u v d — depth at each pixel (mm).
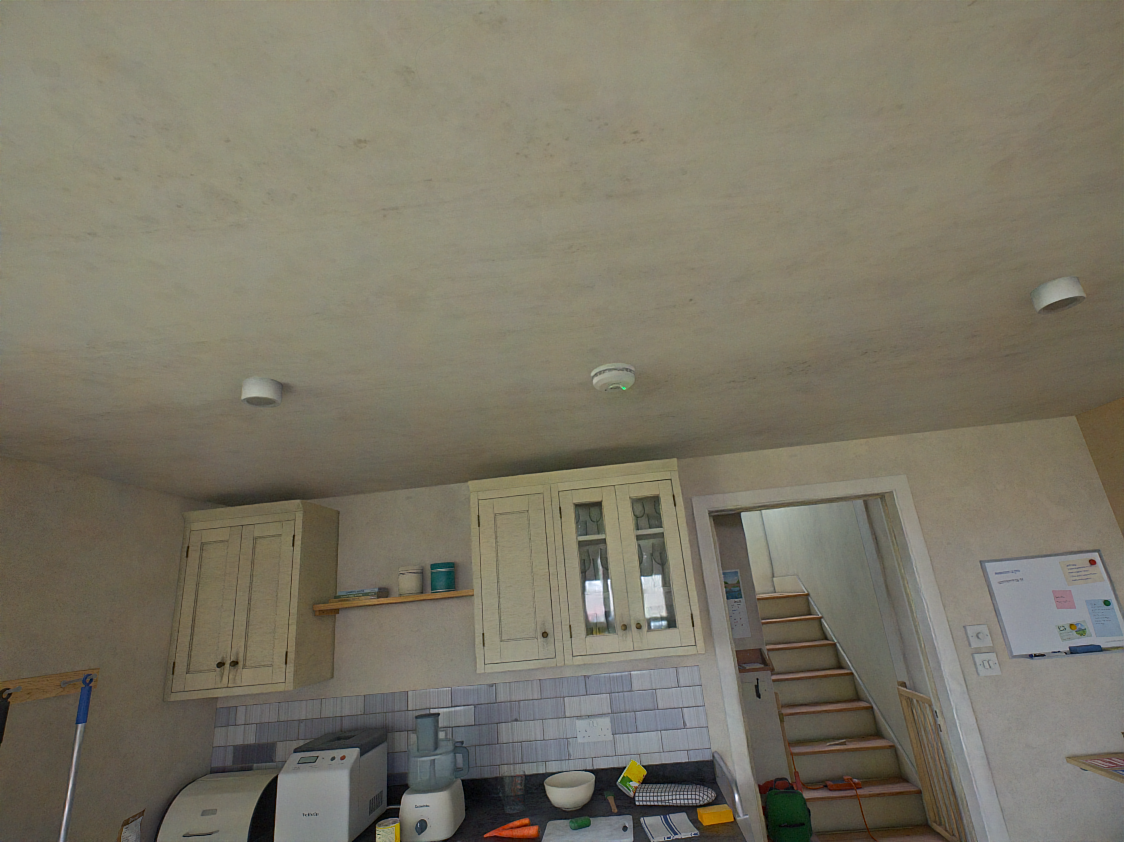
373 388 1505
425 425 1843
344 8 564
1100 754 2170
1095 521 2424
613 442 2268
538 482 2359
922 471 2554
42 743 1767
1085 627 2296
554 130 735
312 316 1124
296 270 973
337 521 2712
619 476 2339
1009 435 2567
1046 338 1609
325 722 2454
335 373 1392
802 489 2561
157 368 1278
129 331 1114
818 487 2557
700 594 2480
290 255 932
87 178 739
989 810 2137
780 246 1039
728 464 2645
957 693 2263
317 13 566
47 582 1840
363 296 1071
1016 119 791
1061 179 928
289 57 607
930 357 1670
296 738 2444
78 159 709
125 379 1316
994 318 1441
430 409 1702
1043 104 769
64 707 1848
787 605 4953
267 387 1374
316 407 1599
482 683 2451
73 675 1870
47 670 1808
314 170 762
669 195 877
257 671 2233
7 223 804
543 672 2442
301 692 2508
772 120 752
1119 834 2090
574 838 1795
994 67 704
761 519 6207
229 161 734
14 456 1762
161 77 616
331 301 1077
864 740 3732
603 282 1102
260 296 1039
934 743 3022
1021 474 2511
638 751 2311
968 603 2372
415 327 1206
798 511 4988
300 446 1935
